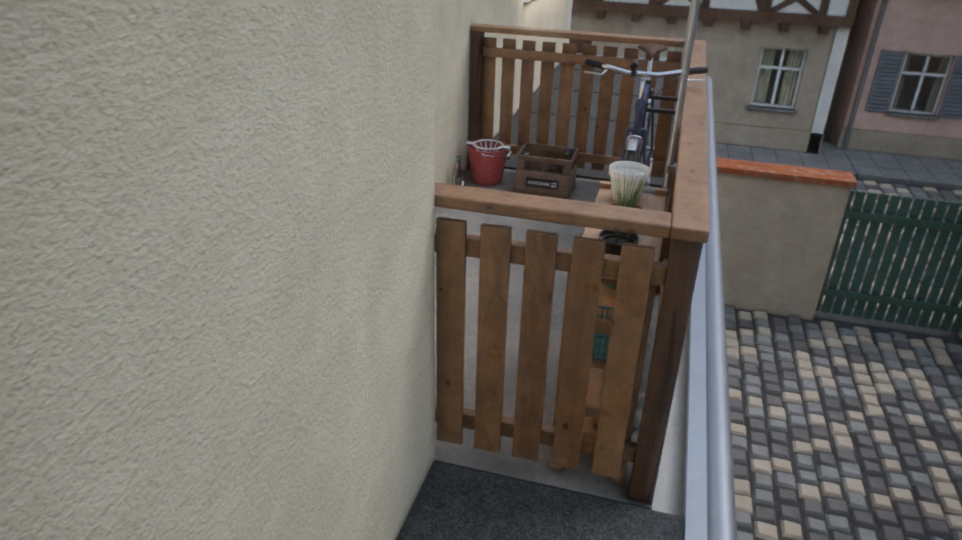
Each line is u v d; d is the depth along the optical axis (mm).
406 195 1787
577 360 2145
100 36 770
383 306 1748
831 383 8088
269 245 1179
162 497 1001
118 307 860
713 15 14583
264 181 1135
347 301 1528
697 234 1855
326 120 1309
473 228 4213
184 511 1058
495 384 2272
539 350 2167
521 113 4910
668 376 2084
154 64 856
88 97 767
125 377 890
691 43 2548
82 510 852
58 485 809
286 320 1276
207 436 1087
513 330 3234
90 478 857
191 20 909
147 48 841
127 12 803
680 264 1916
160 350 948
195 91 937
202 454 1081
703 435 2595
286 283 1255
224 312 1081
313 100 1250
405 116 1697
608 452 2271
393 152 1657
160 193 901
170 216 927
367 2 1401
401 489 2135
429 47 1787
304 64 1201
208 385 1069
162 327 945
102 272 826
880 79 14947
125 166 836
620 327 2054
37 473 777
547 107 4842
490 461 2479
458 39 4470
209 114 973
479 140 4868
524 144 4803
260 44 1066
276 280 1219
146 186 875
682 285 1942
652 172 4846
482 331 2192
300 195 1256
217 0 953
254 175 1104
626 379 2128
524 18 6220
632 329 2046
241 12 1009
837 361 8481
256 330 1180
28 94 695
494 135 5794
